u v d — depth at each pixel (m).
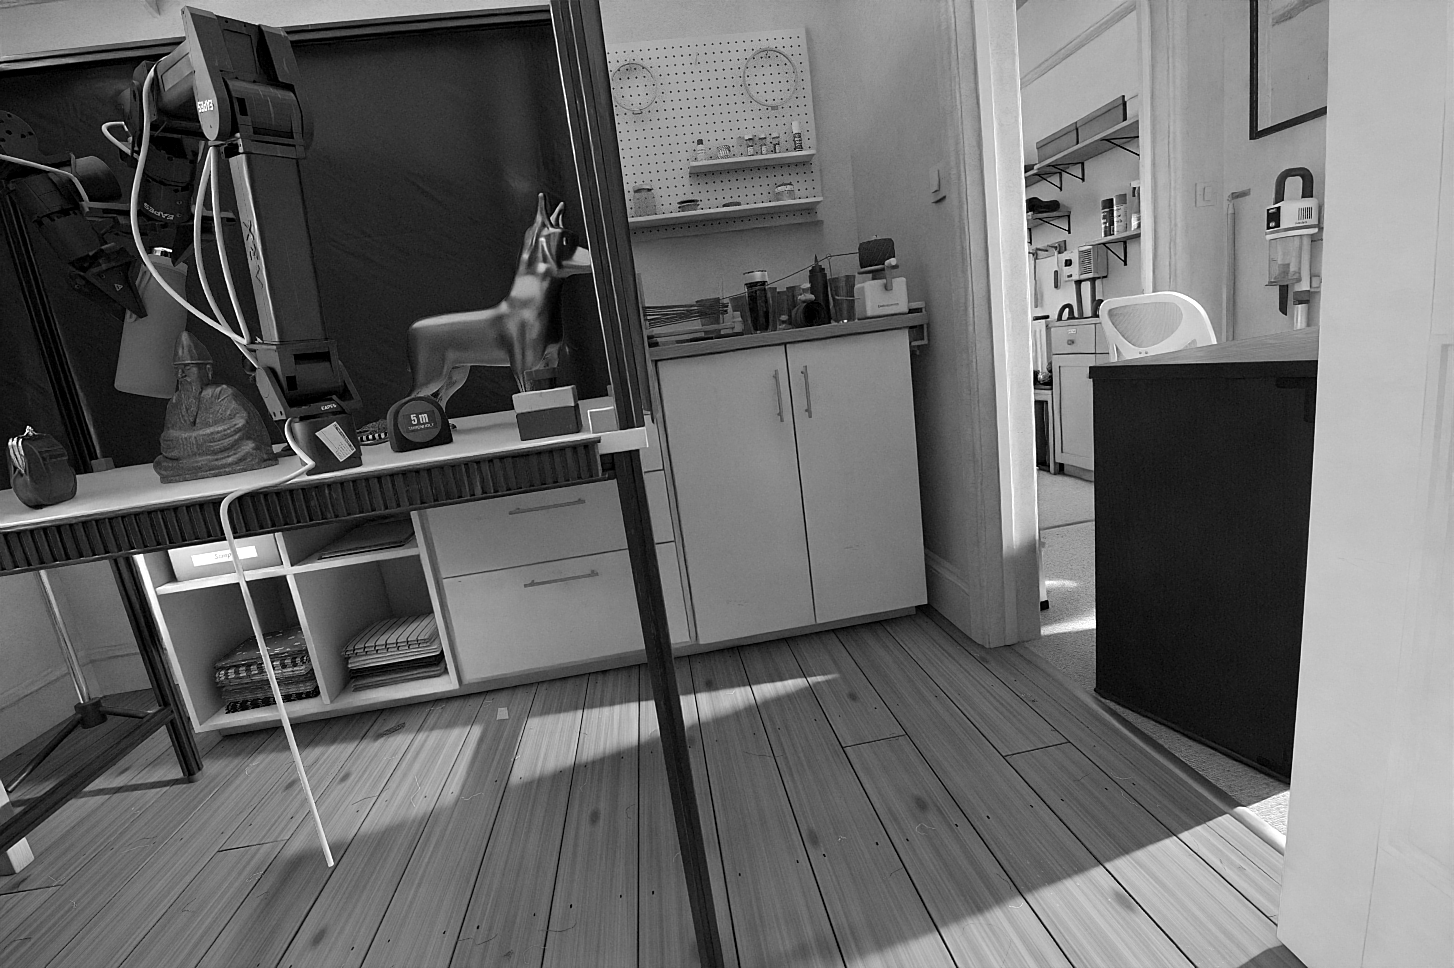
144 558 1.636
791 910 1.010
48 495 0.762
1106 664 1.420
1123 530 1.318
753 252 2.211
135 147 0.839
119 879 1.262
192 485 0.771
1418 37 0.542
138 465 1.457
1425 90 0.544
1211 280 2.443
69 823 1.470
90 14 1.836
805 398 1.775
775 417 1.774
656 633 0.788
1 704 1.849
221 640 1.873
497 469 0.678
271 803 1.460
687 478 1.775
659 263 2.179
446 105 1.444
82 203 0.789
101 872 1.289
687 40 2.042
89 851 1.360
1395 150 0.576
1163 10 2.237
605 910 1.056
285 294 0.664
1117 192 3.164
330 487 0.658
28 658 1.969
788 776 1.331
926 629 1.895
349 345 1.506
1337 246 0.644
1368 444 0.642
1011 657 1.674
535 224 0.927
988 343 1.574
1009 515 1.655
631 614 1.831
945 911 0.970
